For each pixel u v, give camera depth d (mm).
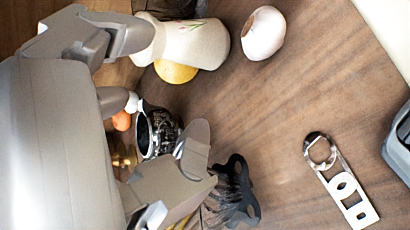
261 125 343
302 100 287
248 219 334
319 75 268
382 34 215
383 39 214
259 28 275
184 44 354
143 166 130
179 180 129
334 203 259
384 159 213
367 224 229
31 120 82
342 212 252
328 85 260
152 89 654
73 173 82
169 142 489
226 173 370
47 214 75
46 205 75
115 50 165
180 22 361
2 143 78
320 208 273
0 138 79
